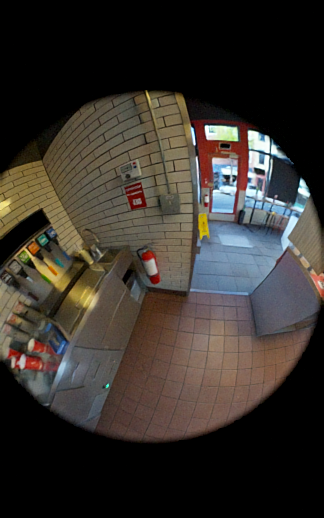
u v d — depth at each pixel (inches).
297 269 11.66
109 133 9.79
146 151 13.00
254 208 73.00
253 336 26.15
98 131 9.08
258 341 23.39
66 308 20.30
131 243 35.20
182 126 7.35
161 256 35.70
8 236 9.29
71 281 25.61
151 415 14.33
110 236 35.63
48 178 18.44
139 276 48.72
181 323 43.00
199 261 68.08
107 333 25.93
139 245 34.83
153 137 10.32
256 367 16.19
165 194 19.09
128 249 35.62
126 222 28.96
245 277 48.28
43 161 12.76
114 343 28.74
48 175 17.76
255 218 81.69
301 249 9.87
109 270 27.90
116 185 20.52
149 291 60.73
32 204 16.90
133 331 45.08
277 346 16.25
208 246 77.23
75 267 30.56
